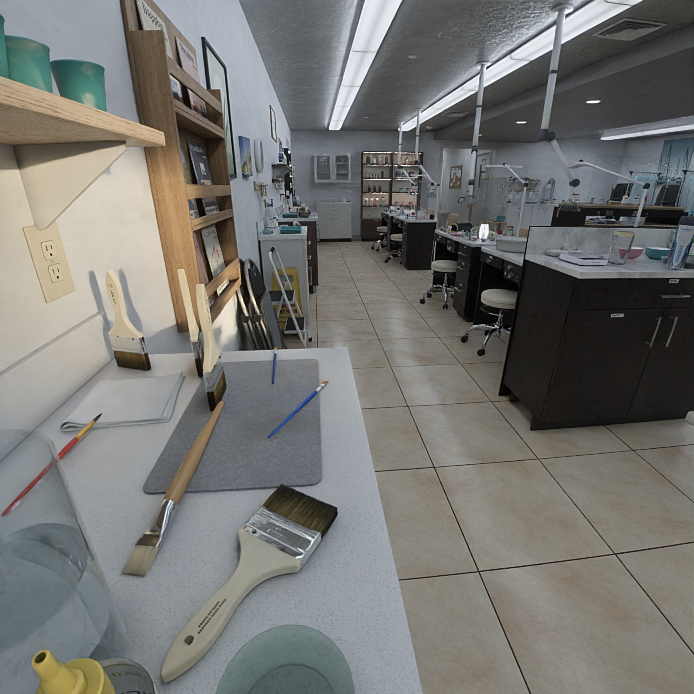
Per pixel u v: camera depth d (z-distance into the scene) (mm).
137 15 884
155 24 971
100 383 638
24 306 541
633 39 2729
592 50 3079
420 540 1376
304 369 708
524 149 8516
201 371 677
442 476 1686
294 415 566
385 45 3125
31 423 525
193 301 1134
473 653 1022
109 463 468
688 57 2657
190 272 1097
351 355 2901
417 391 2391
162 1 1074
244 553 339
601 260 1656
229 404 594
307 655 273
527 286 1978
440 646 1041
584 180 8922
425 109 5785
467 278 3416
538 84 4218
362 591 319
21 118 336
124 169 854
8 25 501
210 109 1438
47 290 585
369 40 2869
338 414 574
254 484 434
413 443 1907
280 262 2865
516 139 7914
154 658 268
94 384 659
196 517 392
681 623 1066
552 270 1756
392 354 2916
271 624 293
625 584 1193
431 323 3570
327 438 519
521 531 1404
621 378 1822
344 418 564
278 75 3981
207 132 1311
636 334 1723
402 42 3054
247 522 370
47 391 562
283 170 4500
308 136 8025
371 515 396
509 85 4306
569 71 3689
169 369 715
